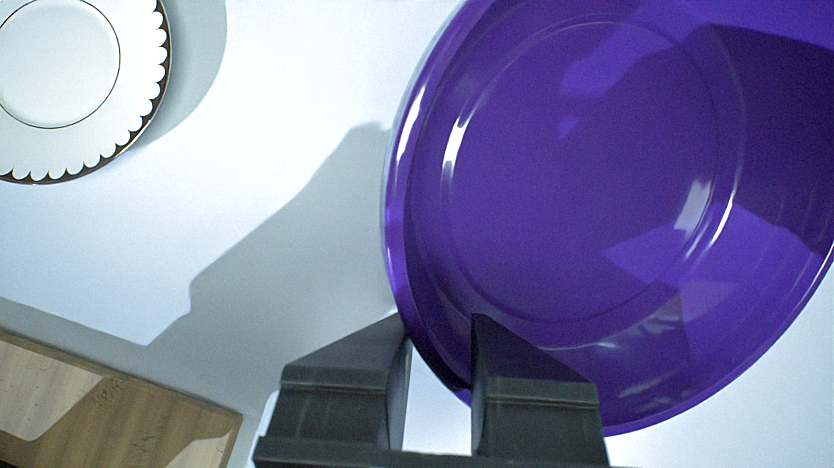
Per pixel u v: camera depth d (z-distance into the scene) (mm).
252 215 323
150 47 320
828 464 291
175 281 323
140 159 330
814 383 295
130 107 318
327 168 323
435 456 105
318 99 327
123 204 329
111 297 324
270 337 316
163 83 313
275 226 322
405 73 325
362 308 314
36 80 328
